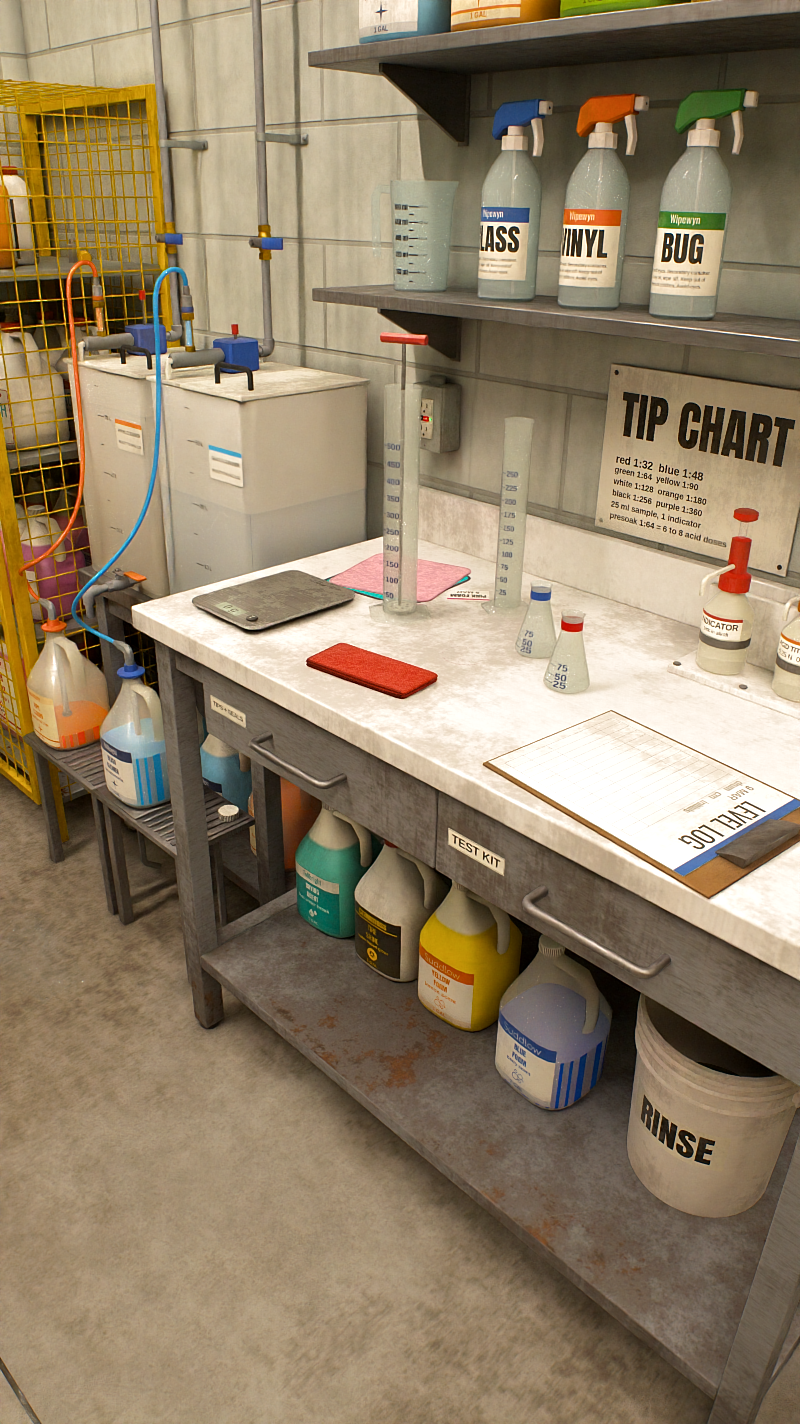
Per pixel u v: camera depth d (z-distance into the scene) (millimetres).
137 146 2093
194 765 1721
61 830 2543
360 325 1901
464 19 1313
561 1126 1550
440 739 1215
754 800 1092
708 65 1291
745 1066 1519
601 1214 1412
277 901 2044
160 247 2209
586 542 1651
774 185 1281
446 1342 1439
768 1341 1103
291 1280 1522
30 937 2228
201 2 1932
